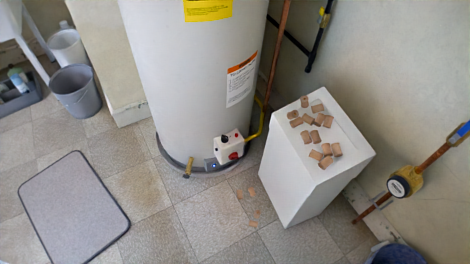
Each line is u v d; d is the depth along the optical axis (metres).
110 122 1.631
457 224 0.860
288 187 1.103
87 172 1.414
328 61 1.167
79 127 1.600
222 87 0.948
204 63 0.839
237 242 1.253
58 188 1.350
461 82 0.702
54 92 1.490
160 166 1.469
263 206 1.359
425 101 0.830
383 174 1.119
